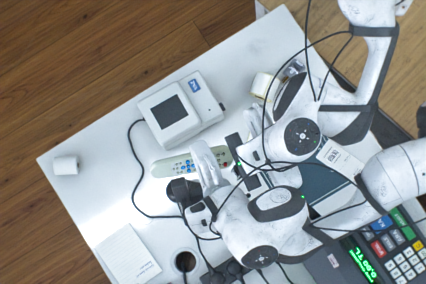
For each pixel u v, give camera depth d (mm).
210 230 1741
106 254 2147
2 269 2914
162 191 2166
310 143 1585
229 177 2159
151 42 2971
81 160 2187
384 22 1595
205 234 2147
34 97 2974
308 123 1583
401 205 2095
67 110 2962
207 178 1755
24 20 3008
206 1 2975
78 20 2996
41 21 3004
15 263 2913
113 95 2958
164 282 2140
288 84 1642
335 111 1629
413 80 2286
